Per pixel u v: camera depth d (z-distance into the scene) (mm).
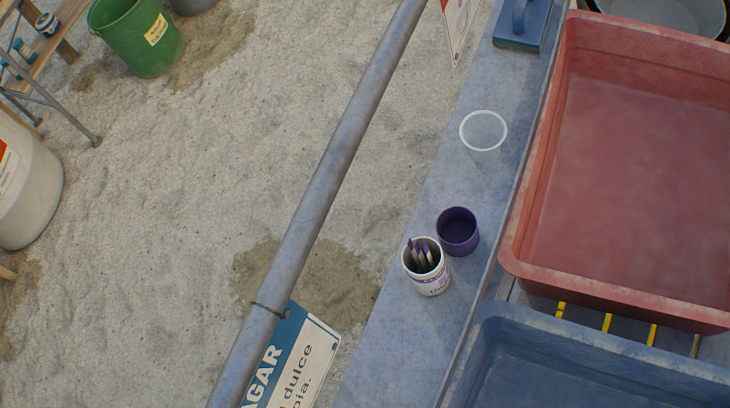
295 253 337
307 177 1752
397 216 1612
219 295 1644
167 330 1634
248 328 320
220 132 1937
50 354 1709
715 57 719
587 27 805
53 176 1990
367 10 2028
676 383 574
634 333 730
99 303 1748
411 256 524
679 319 645
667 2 1135
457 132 621
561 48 792
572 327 600
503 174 583
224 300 1632
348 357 1459
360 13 2029
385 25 1967
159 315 1666
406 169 1674
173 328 1632
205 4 2267
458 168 600
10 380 1704
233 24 2197
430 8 1953
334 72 1923
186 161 1920
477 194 581
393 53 390
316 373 429
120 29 1898
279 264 334
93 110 2214
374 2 2039
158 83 2160
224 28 2202
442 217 550
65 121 2245
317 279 1587
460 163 602
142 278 1746
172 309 1664
